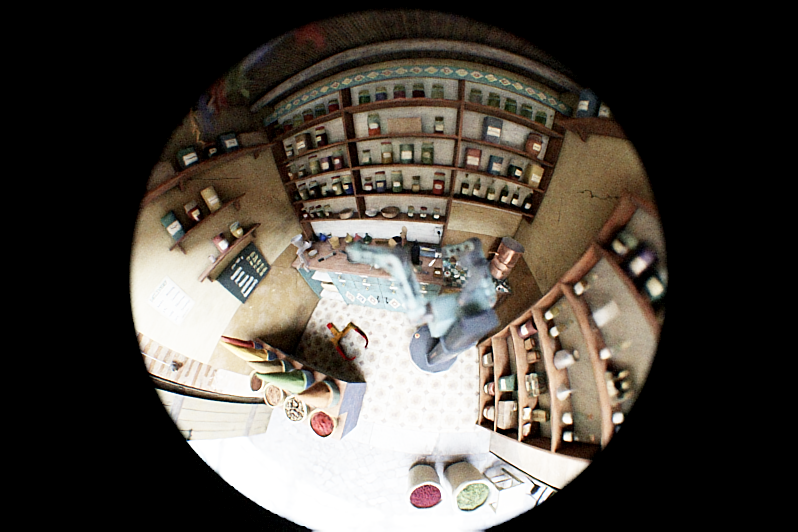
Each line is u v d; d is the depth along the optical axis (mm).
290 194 1208
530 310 770
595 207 323
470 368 1367
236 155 461
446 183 1079
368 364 1467
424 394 1221
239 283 807
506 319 1281
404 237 1485
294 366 852
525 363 733
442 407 1105
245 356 592
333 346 1602
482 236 1401
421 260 1409
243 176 640
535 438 329
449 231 1454
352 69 403
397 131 720
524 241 1095
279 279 1294
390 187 1201
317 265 1416
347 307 2002
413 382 1320
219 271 621
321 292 2092
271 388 755
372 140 885
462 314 673
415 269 1273
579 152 303
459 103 493
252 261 928
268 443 602
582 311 379
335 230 1694
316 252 1495
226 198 564
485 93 438
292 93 478
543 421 357
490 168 801
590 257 353
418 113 677
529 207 905
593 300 362
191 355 307
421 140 842
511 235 1289
